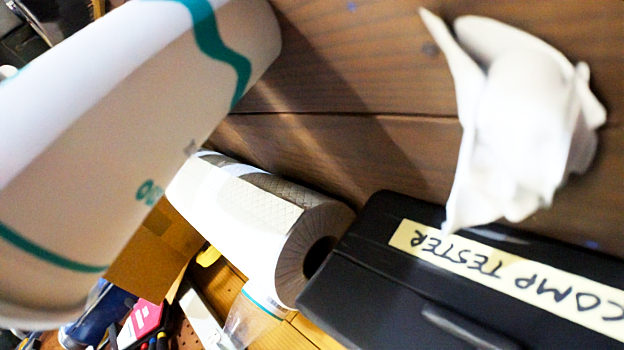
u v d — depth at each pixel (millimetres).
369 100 143
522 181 77
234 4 119
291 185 287
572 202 103
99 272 108
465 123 110
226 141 377
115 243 109
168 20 105
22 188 77
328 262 183
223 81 124
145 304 554
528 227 133
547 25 66
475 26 76
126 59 96
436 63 101
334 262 180
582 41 63
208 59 114
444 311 119
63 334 595
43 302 86
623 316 89
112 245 107
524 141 71
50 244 83
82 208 89
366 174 206
